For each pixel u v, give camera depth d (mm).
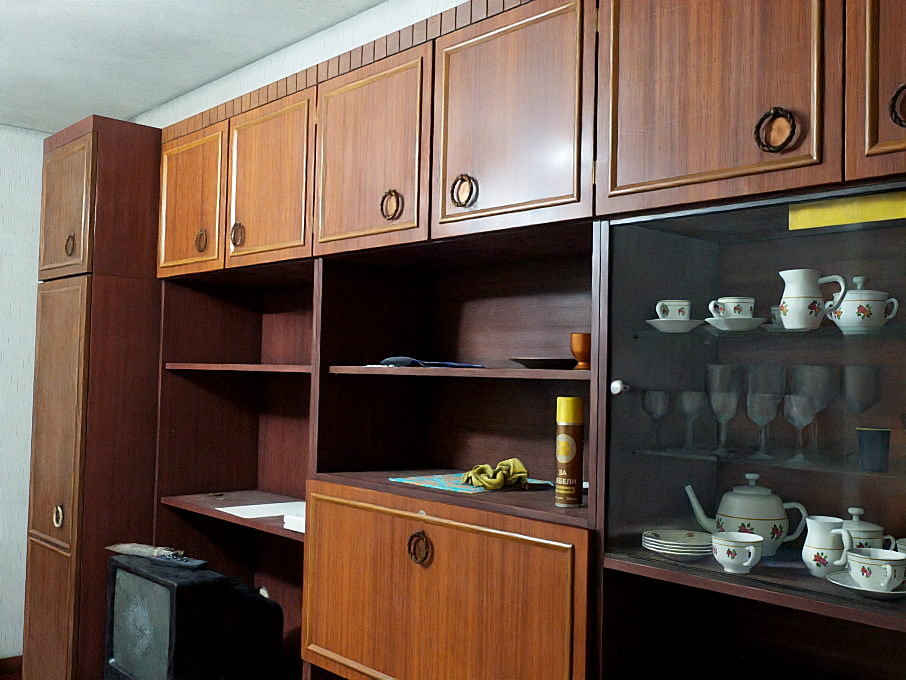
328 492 2193
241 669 2537
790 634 1726
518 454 2266
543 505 1793
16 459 4350
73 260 2886
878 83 1264
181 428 2990
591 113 1641
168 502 2896
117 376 2867
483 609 1788
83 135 2883
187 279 2921
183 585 2388
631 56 1580
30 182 4410
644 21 1563
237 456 3128
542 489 2044
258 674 2625
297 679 2858
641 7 1569
